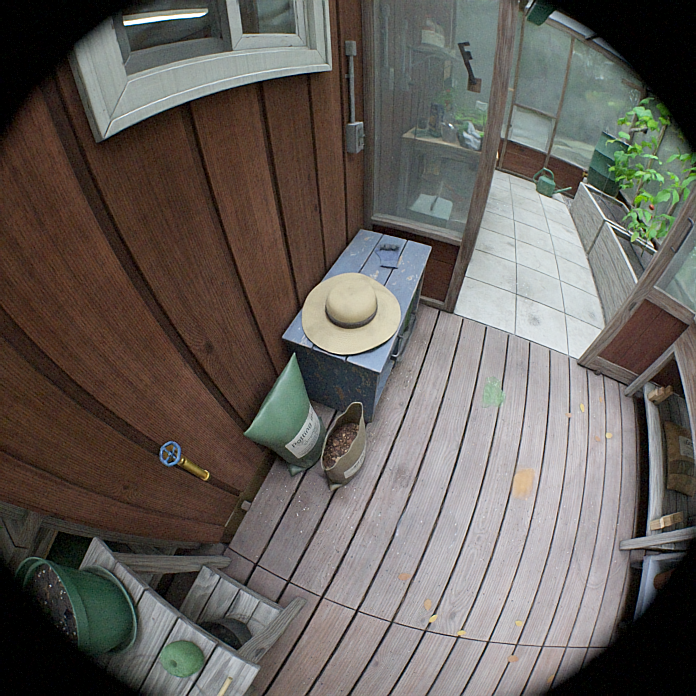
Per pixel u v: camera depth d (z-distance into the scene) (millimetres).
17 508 265
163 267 486
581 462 1076
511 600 764
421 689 568
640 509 841
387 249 1259
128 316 443
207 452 803
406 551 963
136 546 751
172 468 660
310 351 1026
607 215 1886
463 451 1194
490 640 668
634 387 1160
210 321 671
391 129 1339
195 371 684
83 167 262
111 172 305
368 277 1148
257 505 1093
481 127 1659
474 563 896
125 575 341
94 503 405
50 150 195
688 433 789
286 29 486
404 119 1483
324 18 472
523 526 956
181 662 221
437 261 1459
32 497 263
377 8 664
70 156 234
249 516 1063
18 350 251
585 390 1303
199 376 704
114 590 297
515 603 751
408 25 965
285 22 467
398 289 1132
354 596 861
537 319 1613
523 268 1904
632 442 1071
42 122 163
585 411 1231
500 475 1109
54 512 307
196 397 698
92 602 223
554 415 1243
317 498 1112
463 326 1603
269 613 637
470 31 7266
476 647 659
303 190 840
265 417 835
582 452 1105
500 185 2829
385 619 809
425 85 1653
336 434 1061
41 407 296
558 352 1474
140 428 532
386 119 1223
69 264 300
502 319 1619
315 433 1053
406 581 886
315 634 760
